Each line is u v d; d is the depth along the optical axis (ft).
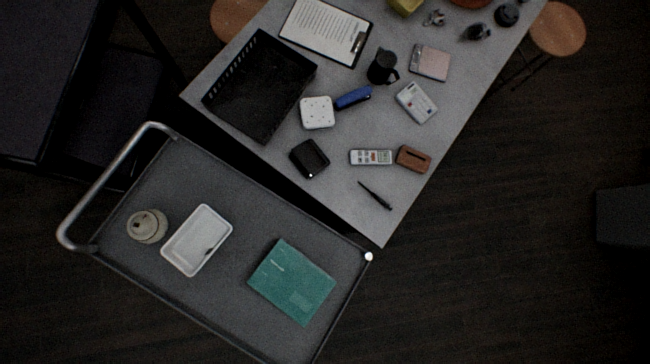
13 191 5.415
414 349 5.639
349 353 5.512
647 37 7.438
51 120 2.332
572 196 6.516
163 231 2.757
